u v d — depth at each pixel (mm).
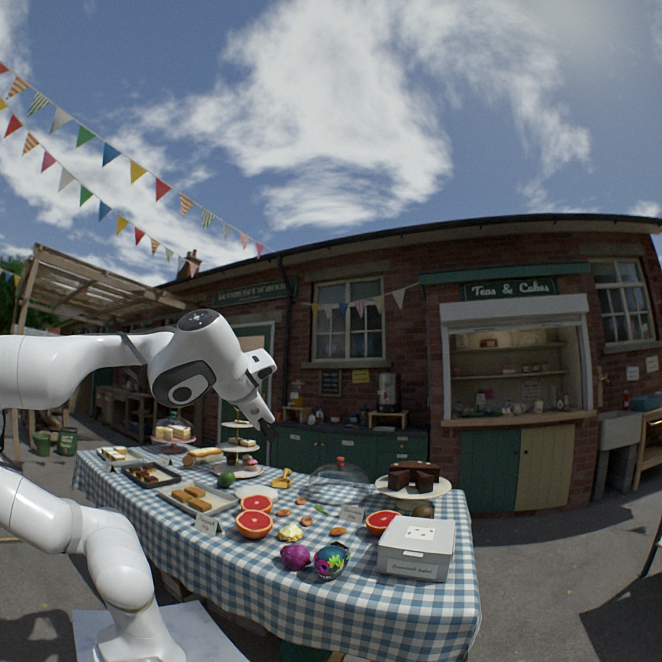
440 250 2999
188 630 330
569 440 1581
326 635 358
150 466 1019
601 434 1498
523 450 1740
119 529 292
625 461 1330
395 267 3189
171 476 1002
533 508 1569
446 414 2014
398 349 2982
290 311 3601
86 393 4752
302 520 748
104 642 140
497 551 1238
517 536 1345
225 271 4052
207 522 631
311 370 3363
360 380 3082
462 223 2553
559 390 2147
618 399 1815
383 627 331
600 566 597
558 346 2211
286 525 727
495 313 1932
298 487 1077
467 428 1993
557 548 1009
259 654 556
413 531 546
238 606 450
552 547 1046
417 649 270
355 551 586
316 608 394
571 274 1826
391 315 3094
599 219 1903
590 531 997
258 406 521
